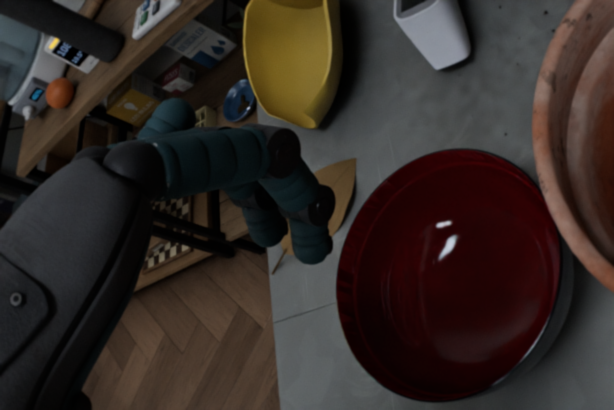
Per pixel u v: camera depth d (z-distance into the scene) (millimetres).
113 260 108
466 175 279
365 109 407
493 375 254
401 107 385
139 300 2181
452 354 280
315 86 444
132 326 2168
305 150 437
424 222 305
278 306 409
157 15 901
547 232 259
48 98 1076
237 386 1688
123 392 2094
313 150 431
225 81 1316
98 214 111
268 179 155
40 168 1967
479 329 278
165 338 1999
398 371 269
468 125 344
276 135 148
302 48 463
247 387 1659
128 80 1433
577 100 194
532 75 322
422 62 383
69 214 110
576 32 180
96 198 113
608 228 181
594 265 152
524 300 266
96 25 956
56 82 1072
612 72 195
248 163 142
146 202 120
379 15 425
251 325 1722
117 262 109
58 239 106
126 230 112
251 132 147
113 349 2222
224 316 1817
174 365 1922
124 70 977
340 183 396
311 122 425
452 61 348
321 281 389
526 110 319
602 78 194
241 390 1672
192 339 1894
